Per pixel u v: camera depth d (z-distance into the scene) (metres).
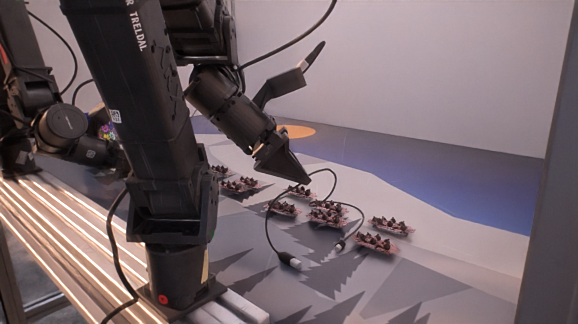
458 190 0.801
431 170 0.927
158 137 0.323
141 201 0.371
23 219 0.690
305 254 0.565
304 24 1.435
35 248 0.630
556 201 0.111
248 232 0.633
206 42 0.454
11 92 0.666
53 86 0.683
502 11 0.995
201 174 0.384
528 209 0.707
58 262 0.552
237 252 0.572
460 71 1.098
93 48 0.272
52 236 0.592
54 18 1.224
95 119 0.705
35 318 1.299
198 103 0.485
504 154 1.051
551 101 0.967
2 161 0.785
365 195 0.780
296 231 0.634
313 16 1.400
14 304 1.254
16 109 0.651
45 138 0.628
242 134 0.494
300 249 0.579
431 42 1.135
